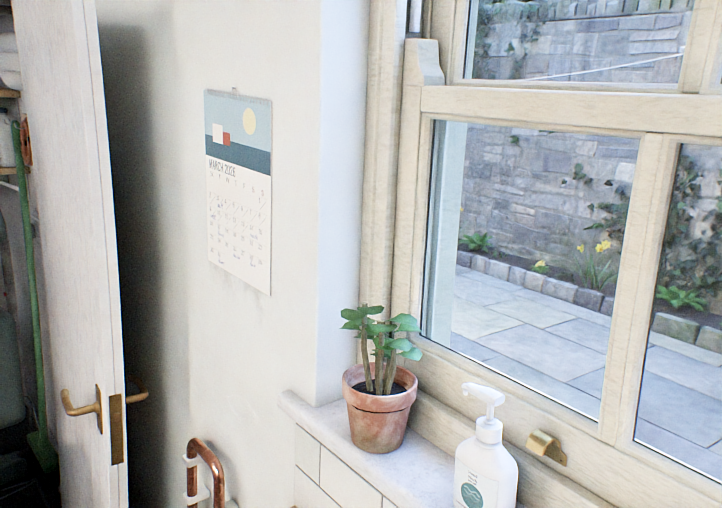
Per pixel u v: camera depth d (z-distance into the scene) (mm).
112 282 1305
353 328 929
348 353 1077
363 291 1049
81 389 1622
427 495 857
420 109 926
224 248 1235
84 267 1403
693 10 685
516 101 793
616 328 734
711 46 674
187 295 1418
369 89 967
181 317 1462
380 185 987
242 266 1186
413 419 999
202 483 1486
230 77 1126
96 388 1409
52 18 1328
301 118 971
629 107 685
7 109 2491
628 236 709
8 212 2774
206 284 1331
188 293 1412
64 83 1320
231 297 1248
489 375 905
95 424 1490
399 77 939
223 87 1151
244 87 1093
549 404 834
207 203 1266
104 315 1314
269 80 1027
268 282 1117
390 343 911
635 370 733
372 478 911
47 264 1930
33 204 2414
